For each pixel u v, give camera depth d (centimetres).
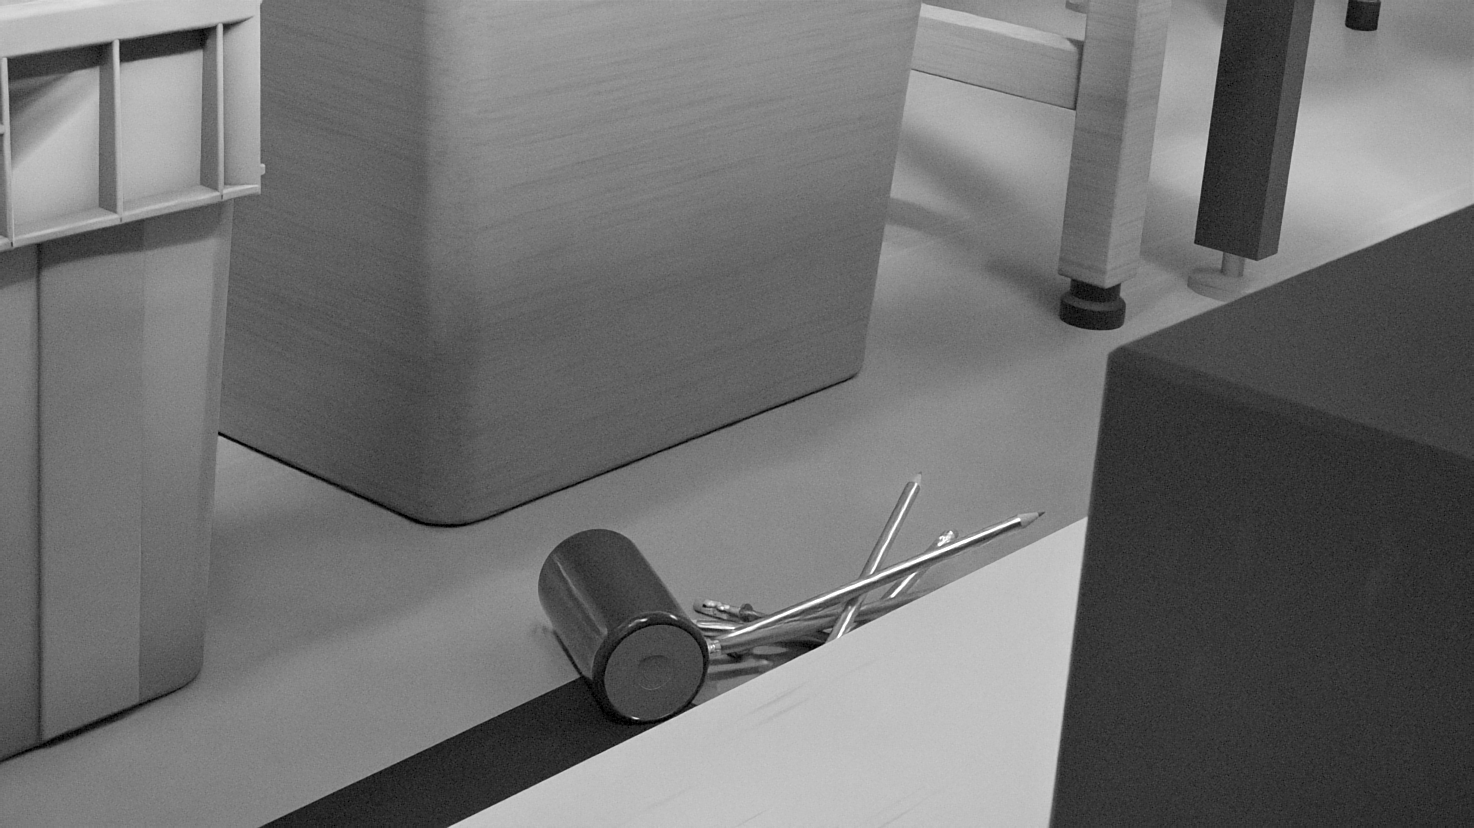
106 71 95.2
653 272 133.4
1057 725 64.3
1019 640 68.8
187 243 101.8
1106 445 31.7
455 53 117.4
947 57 167.3
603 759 61.0
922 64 168.8
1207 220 172.9
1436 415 29.8
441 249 121.5
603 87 125.3
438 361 124.1
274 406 133.4
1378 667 29.8
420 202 121.0
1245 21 167.4
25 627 101.7
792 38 136.3
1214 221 172.6
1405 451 29.0
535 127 122.3
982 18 167.7
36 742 104.3
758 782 60.5
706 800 59.6
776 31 135.0
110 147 96.2
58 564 101.6
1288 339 32.1
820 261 145.5
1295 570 30.3
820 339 148.2
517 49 119.4
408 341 124.6
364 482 130.2
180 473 105.6
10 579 100.2
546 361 128.8
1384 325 32.9
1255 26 167.0
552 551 115.6
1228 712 31.4
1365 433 29.3
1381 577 29.5
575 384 131.3
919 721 64.0
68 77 94.5
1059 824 33.7
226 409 136.3
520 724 108.8
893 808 59.8
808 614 115.3
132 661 106.6
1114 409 31.5
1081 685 32.9
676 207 133.1
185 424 104.9
